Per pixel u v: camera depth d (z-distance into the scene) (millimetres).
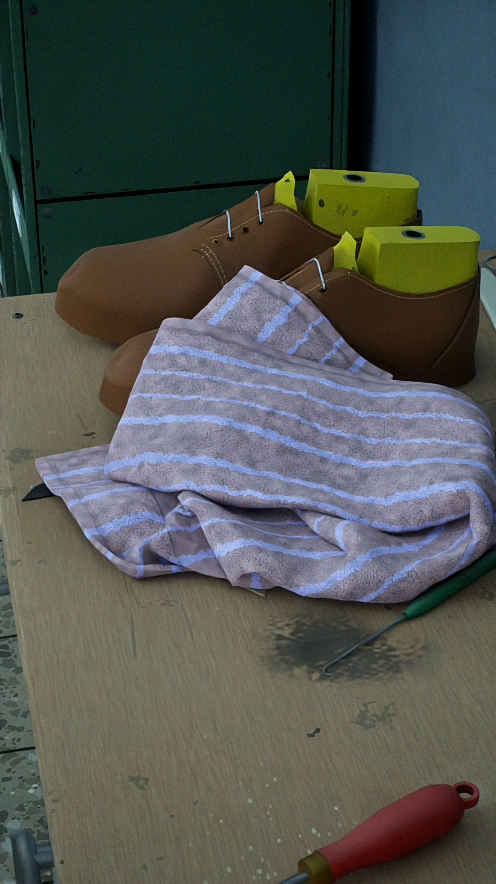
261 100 2250
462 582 1072
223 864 876
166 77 2206
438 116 2032
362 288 1239
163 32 2174
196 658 1020
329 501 1100
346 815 906
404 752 948
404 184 1349
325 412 1162
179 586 1082
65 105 2196
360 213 1343
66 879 867
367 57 2309
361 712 977
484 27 1836
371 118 2325
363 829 866
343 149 2312
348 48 2239
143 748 952
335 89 2265
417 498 1090
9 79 2502
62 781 929
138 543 1081
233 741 957
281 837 892
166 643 1033
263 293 1224
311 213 1346
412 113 2135
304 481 1116
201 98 2231
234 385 1169
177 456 1123
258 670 1010
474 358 1337
